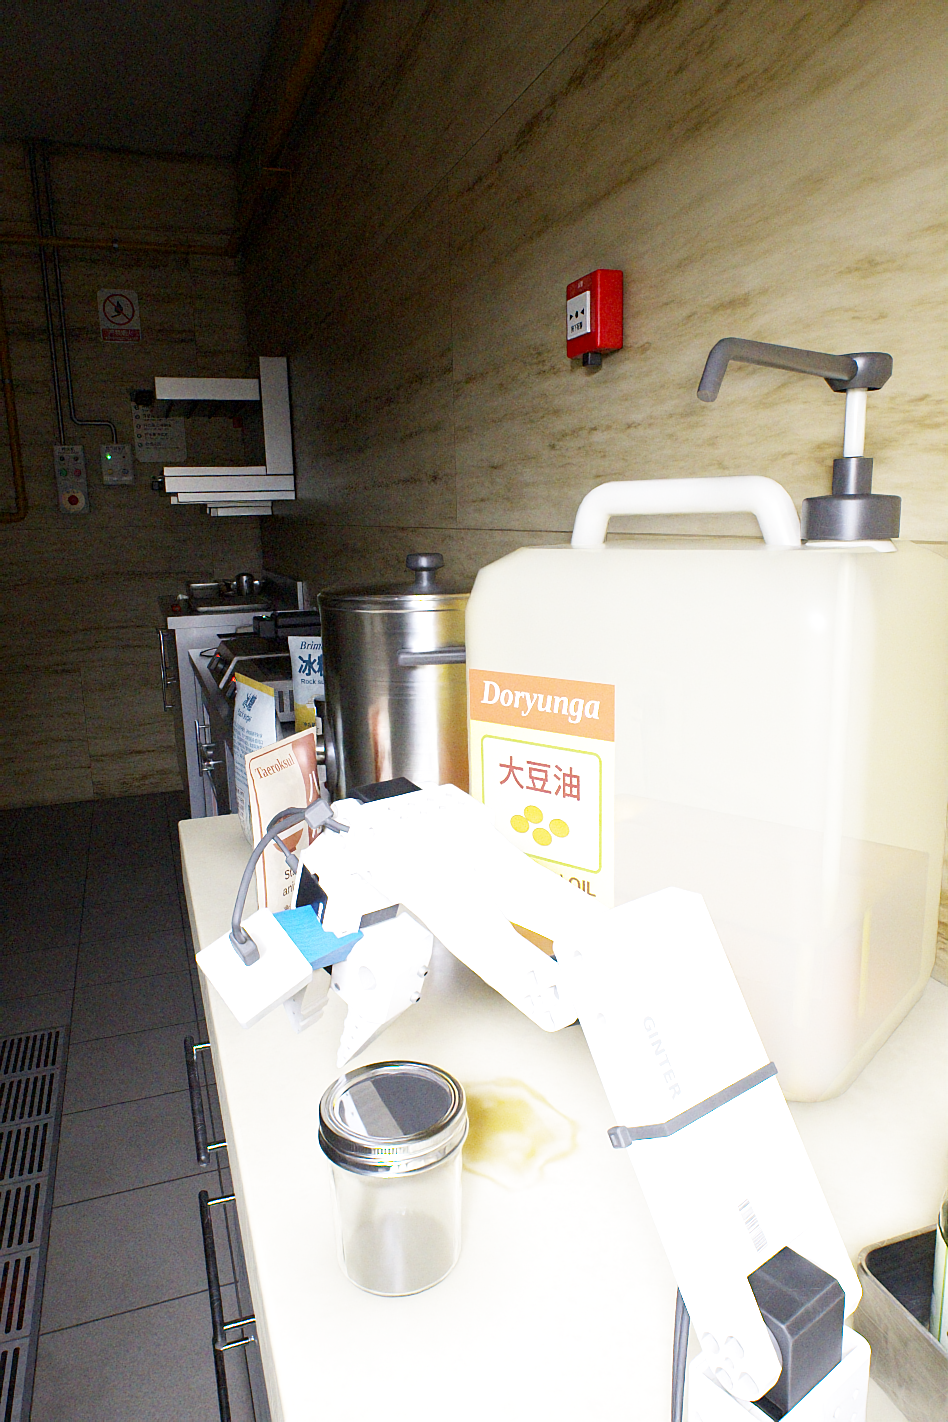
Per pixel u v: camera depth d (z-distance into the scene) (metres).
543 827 0.690
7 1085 2.169
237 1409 1.372
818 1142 0.578
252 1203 0.540
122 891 3.291
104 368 4.063
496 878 0.394
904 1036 0.690
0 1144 1.964
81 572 4.181
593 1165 0.563
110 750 4.358
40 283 3.930
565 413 1.320
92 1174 1.872
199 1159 0.931
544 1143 0.583
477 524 1.689
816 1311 0.290
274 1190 0.549
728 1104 0.307
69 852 3.691
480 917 0.357
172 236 4.055
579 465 1.294
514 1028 0.714
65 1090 2.150
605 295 1.134
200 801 3.483
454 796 0.427
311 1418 0.410
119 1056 2.280
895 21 0.728
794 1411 0.286
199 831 1.179
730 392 0.964
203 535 4.317
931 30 0.698
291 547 3.615
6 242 3.805
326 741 1.028
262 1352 0.522
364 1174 0.449
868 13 0.752
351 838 0.421
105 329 4.036
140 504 4.208
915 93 0.716
